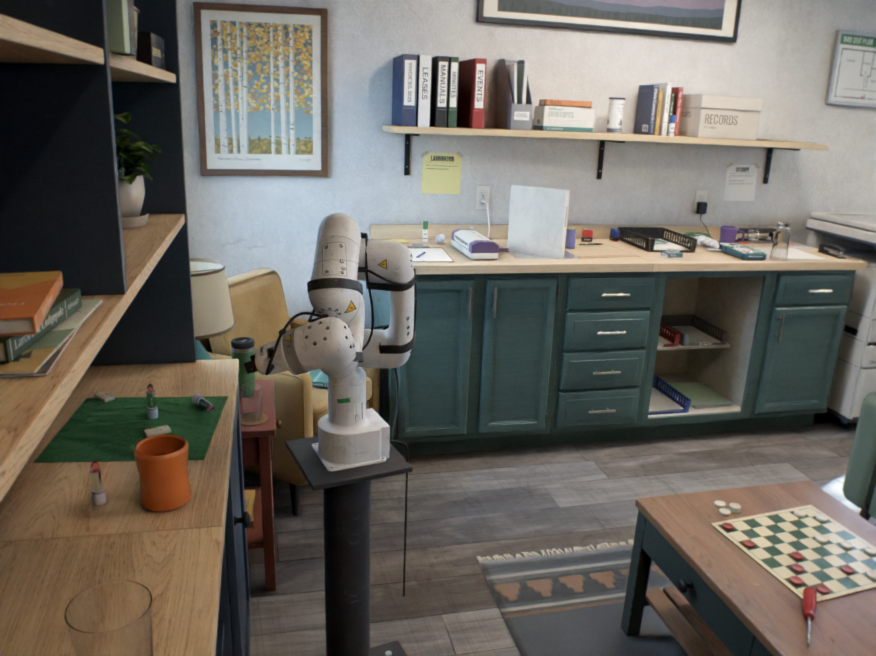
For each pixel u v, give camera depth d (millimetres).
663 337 3678
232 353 2299
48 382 665
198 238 3244
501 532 2672
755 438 3540
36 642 854
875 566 1742
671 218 3740
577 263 3026
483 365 3090
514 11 3236
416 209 3428
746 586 1664
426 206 3434
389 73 3215
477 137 3390
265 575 2271
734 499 2055
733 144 3376
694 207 3747
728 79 3581
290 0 3035
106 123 909
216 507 1172
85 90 892
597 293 3105
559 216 3056
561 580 2395
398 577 2390
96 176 925
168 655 848
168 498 1146
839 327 3456
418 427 3113
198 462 1317
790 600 1616
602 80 3440
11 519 1107
